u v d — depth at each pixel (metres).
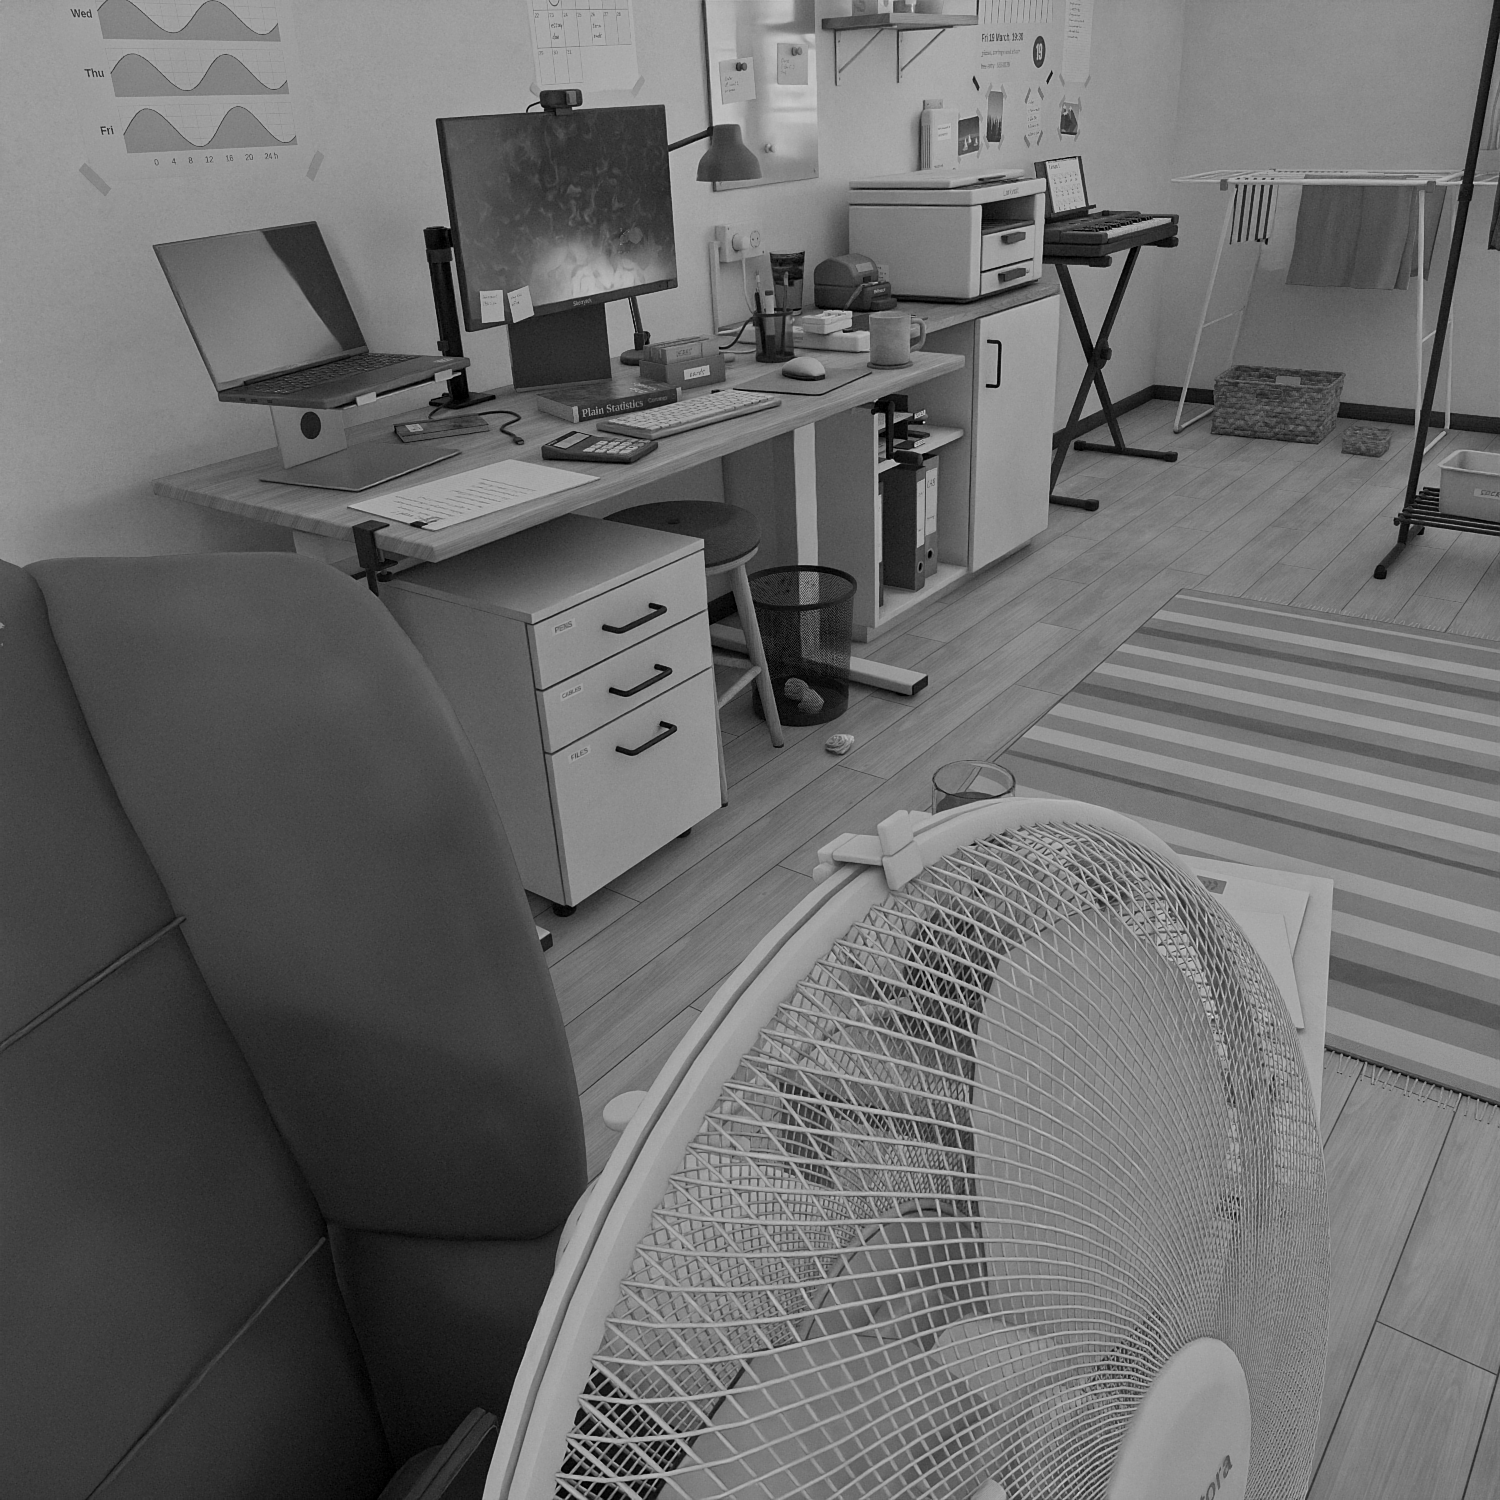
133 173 1.922
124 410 2.005
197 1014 0.736
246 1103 0.761
